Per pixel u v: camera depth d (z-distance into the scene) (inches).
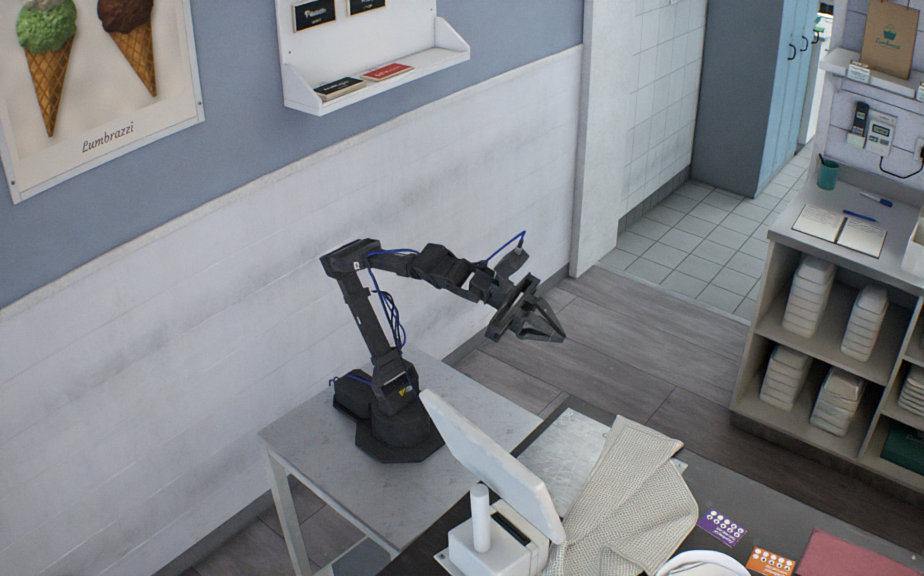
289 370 93.85
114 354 71.58
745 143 169.62
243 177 78.14
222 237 78.35
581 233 141.41
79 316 66.79
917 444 95.44
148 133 66.49
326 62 80.67
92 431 71.93
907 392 89.27
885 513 93.96
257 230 82.01
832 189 100.01
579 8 118.28
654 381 120.85
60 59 56.32
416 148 98.65
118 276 69.18
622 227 160.48
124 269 69.50
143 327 73.62
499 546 47.39
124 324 71.53
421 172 101.21
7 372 61.66
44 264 62.14
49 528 70.21
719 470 56.74
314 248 90.18
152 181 69.09
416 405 64.85
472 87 102.92
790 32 158.06
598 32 121.63
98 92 60.60
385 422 63.38
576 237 141.86
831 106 99.36
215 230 77.26
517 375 122.85
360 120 89.06
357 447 65.04
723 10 157.93
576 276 146.11
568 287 143.90
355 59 83.91
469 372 123.63
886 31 82.74
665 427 111.86
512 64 109.23
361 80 80.31
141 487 79.69
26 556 68.38
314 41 78.19
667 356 126.12
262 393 91.25
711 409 114.76
